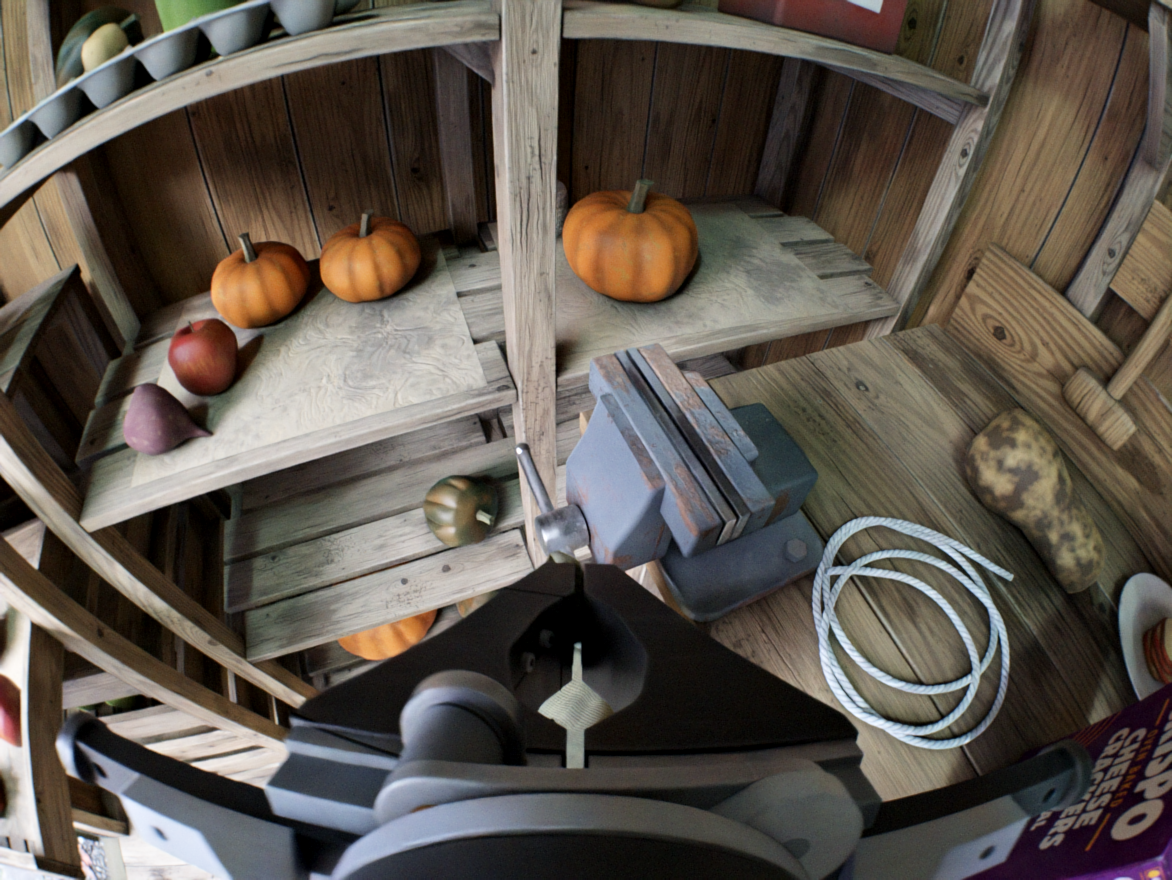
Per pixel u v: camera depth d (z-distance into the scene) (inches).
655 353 13.36
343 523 30.87
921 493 17.42
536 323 16.90
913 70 14.42
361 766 2.28
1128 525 16.72
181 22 9.17
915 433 19.53
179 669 22.86
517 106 11.31
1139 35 9.51
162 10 8.51
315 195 24.53
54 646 12.51
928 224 22.58
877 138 27.17
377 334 20.40
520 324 16.65
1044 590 14.91
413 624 36.02
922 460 18.56
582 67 25.57
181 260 22.71
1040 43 14.95
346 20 11.09
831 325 24.44
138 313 20.31
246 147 20.56
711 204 31.58
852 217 31.54
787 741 2.59
